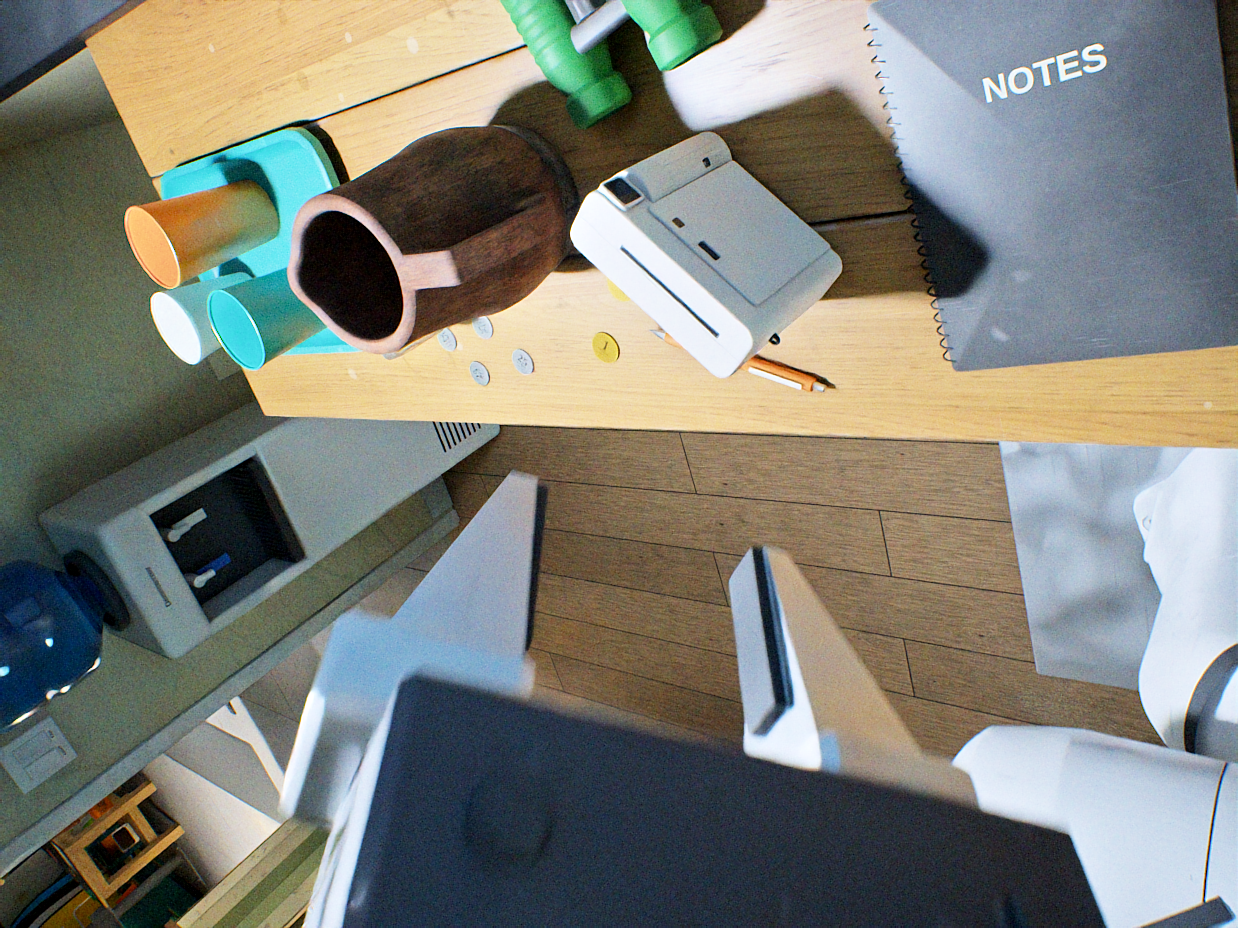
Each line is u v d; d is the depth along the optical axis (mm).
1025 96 445
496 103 663
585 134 629
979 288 505
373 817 61
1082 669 805
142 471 1887
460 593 103
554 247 639
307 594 2378
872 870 71
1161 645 516
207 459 1826
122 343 2000
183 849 8707
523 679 93
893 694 2015
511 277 617
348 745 87
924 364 561
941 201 494
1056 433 532
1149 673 521
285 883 4578
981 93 456
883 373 581
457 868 59
